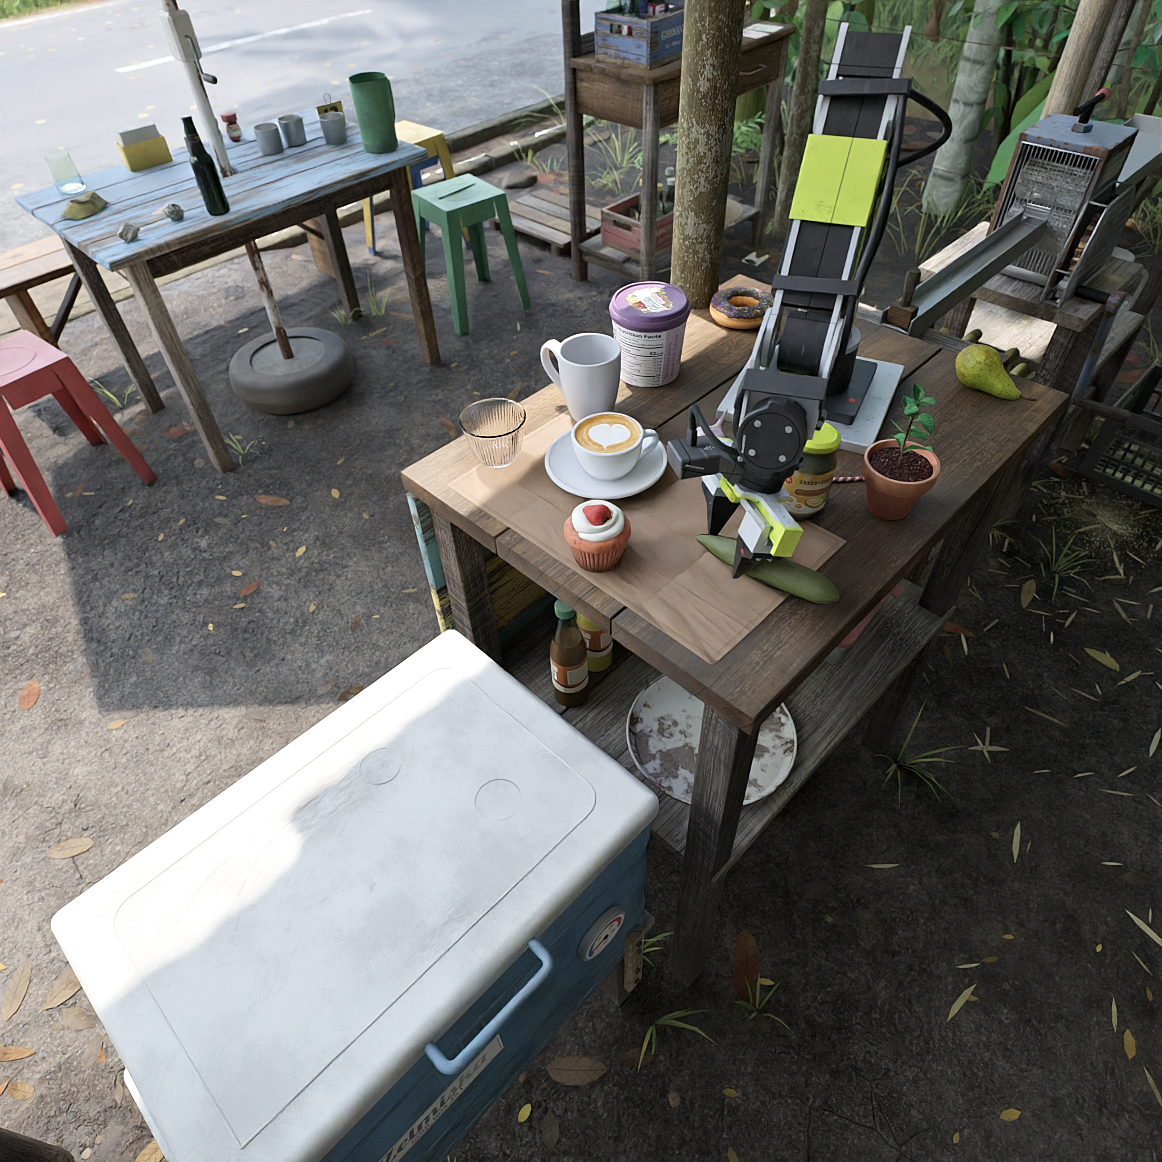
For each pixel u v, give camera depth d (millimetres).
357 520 2356
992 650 1937
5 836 1703
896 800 1678
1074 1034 1369
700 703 1306
